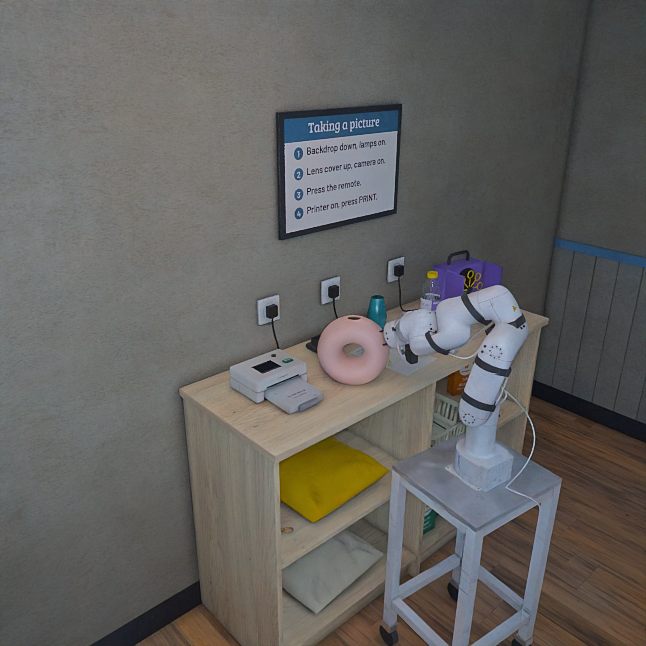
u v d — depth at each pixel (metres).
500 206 2.792
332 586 2.058
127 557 1.940
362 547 2.206
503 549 2.467
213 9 1.607
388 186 2.229
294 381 1.861
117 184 1.571
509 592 2.010
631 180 2.879
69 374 1.633
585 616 2.174
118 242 1.618
